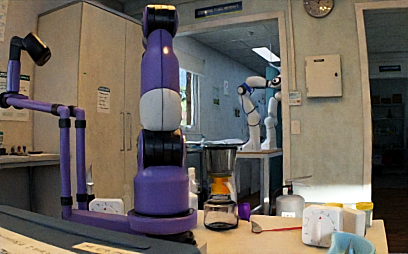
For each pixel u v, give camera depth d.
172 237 0.536
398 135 7.990
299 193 2.920
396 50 5.811
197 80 5.601
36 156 2.214
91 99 2.614
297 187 2.930
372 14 4.053
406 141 7.888
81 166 0.626
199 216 0.971
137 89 3.151
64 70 2.572
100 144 2.696
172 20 0.591
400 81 7.976
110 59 2.816
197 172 5.462
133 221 0.535
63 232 0.346
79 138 0.627
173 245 0.317
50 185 2.627
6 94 0.692
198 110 5.582
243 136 7.380
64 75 2.569
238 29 4.996
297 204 2.206
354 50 2.723
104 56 2.748
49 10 2.705
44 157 2.273
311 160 2.882
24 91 2.660
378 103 7.936
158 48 0.579
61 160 0.586
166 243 0.323
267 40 5.576
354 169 2.711
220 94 6.339
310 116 2.894
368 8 2.650
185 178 0.560
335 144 2.791
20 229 0.343
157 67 0.564
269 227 0.828
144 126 0.558
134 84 3.111
